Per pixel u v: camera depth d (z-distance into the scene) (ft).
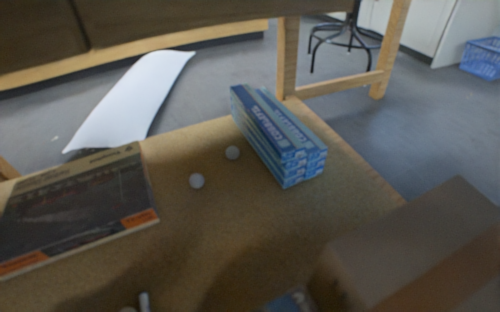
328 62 5.510
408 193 2.695
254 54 5.939
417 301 0.800
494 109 4.026
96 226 1.555
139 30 1.153
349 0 1.514
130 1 1.048
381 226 1.056
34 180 1.879
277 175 2.047
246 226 1.774
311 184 2.048
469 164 2.989
